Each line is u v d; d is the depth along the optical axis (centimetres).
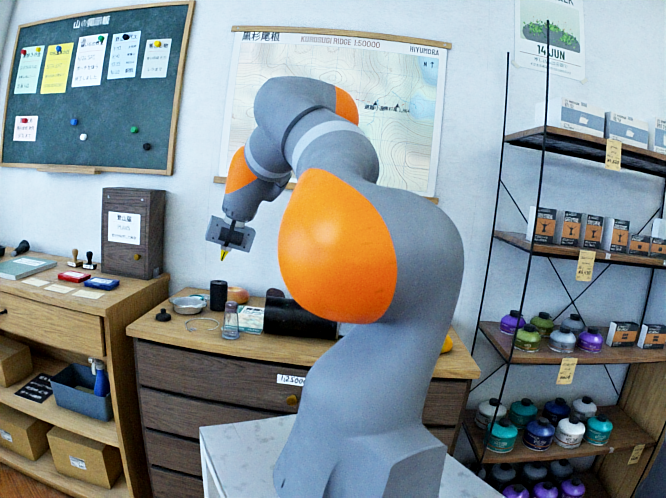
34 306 101.3
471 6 127.8
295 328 107.3
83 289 111.1
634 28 124.7
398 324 50.1
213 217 115.7
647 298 136.1
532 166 135.0
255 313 124.0
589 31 126.4
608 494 128.6
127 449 111.0
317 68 132.8
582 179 134.7
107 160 138.5
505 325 126.9
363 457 46.3
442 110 133.3
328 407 48.8
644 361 106.5
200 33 132.4
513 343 105.9
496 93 132.0
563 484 125.0
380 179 137.2
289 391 101.0
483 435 126.1
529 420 128.5
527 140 120.3
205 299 132.5
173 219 142.1
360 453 46.6
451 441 101.7
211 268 144.0
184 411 103.3
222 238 114.5
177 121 136.8
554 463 138.5
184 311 115.4
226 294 124.2
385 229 44.3
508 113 132.8
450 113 133.7
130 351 115.8
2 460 119.8
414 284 45.4
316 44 131.6
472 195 137.3
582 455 111.8
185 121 137.1
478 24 128.7
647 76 127.4
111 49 132.4
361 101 133.9
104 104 135.6
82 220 143.6
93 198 142.2
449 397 99.8
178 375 101.7
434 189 137.1
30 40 132.3
